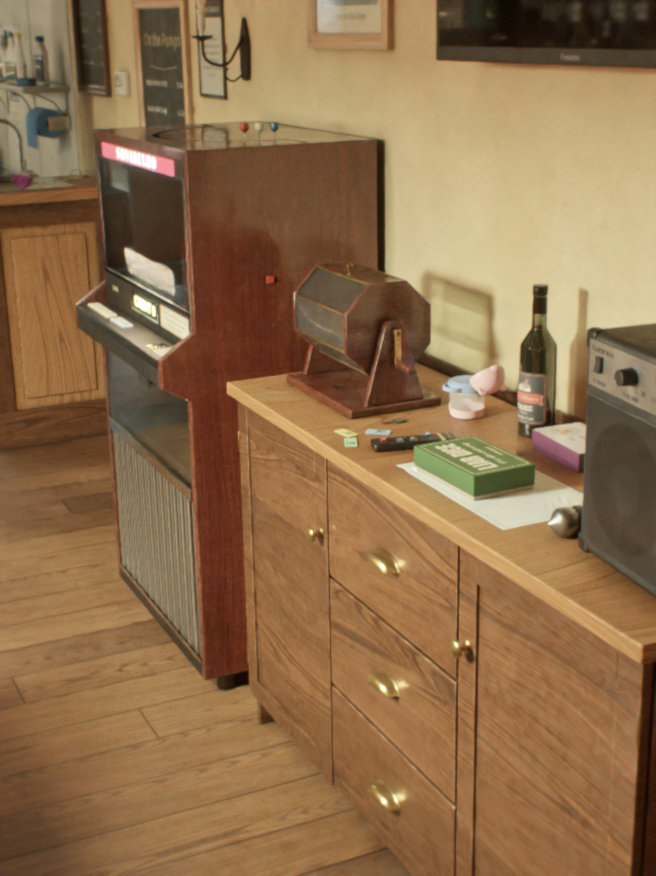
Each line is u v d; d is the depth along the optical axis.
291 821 2.926
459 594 2.226
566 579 1.958
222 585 3.376
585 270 2.578
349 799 2.807
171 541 3.524
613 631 1.801
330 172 3.196
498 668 2.154
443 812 2.404
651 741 1.826
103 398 5.668
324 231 3.231
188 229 3.087
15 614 3.981
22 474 5.220
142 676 3.588
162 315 3.366
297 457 2.788
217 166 3.068
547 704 2.032
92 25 5.353
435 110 3.006
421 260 3.169
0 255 5.300
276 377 3.096
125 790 3.057
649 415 1.812
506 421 2.725
